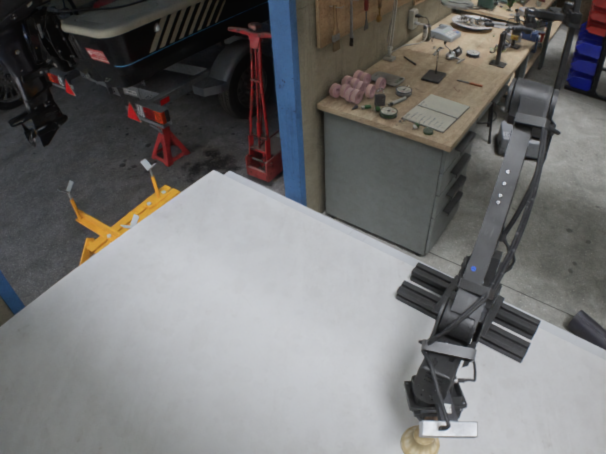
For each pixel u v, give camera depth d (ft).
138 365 3.453
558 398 3.054
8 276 8.026
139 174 10.249
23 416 3.090
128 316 3.813
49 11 8.212
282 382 3.322
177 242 4.467
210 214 4.755
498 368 3.294
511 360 3.334
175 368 3.431
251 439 2.998
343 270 4.113
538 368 3.258
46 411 3.133
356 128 7.165
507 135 9.891
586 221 8.475
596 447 2.731
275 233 4.504
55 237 8.797
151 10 7.987
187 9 8.680
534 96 2.309
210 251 4.358
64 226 9.036
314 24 6.429
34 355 3.511
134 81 8.949
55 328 3.722
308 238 4.433
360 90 7.096
